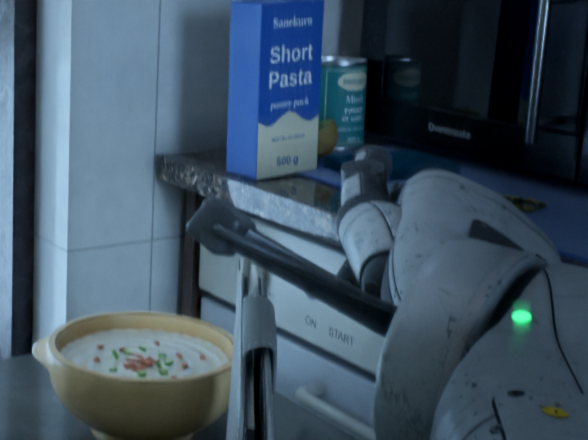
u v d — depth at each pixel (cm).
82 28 132.9
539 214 114.1
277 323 129.4
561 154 121.7
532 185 126.5
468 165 136.2
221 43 142.8
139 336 113.2
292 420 111.5
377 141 150.8
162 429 100.3
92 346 110.3
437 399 37.2
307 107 129.0
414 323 38.1
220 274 138.2
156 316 114.9
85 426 109.2
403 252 52.9
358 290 45.7
